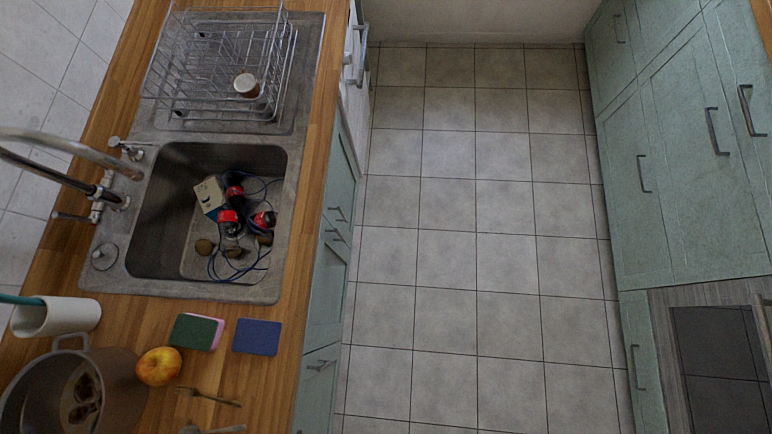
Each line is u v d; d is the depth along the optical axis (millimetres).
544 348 1469
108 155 547
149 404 665
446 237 1651
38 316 664
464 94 1895
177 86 876
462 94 1896
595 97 1682
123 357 657
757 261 864
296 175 793
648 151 1284
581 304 1514
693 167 1080
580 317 1498
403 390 1457
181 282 735
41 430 623
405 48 2023
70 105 777
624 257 1396
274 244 746
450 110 1870
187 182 954
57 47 742
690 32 1117
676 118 1161
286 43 929
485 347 1487
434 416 1419
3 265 665
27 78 688
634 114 1377
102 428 569
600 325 1482
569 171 1711
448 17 1856
